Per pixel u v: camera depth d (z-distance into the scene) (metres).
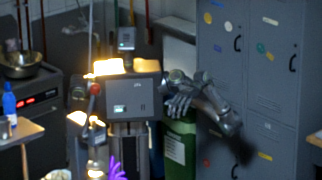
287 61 5.062
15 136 4.319
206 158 5.867
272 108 5.262
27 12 6.475
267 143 5.383
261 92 5.294
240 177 5.663
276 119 5.265
